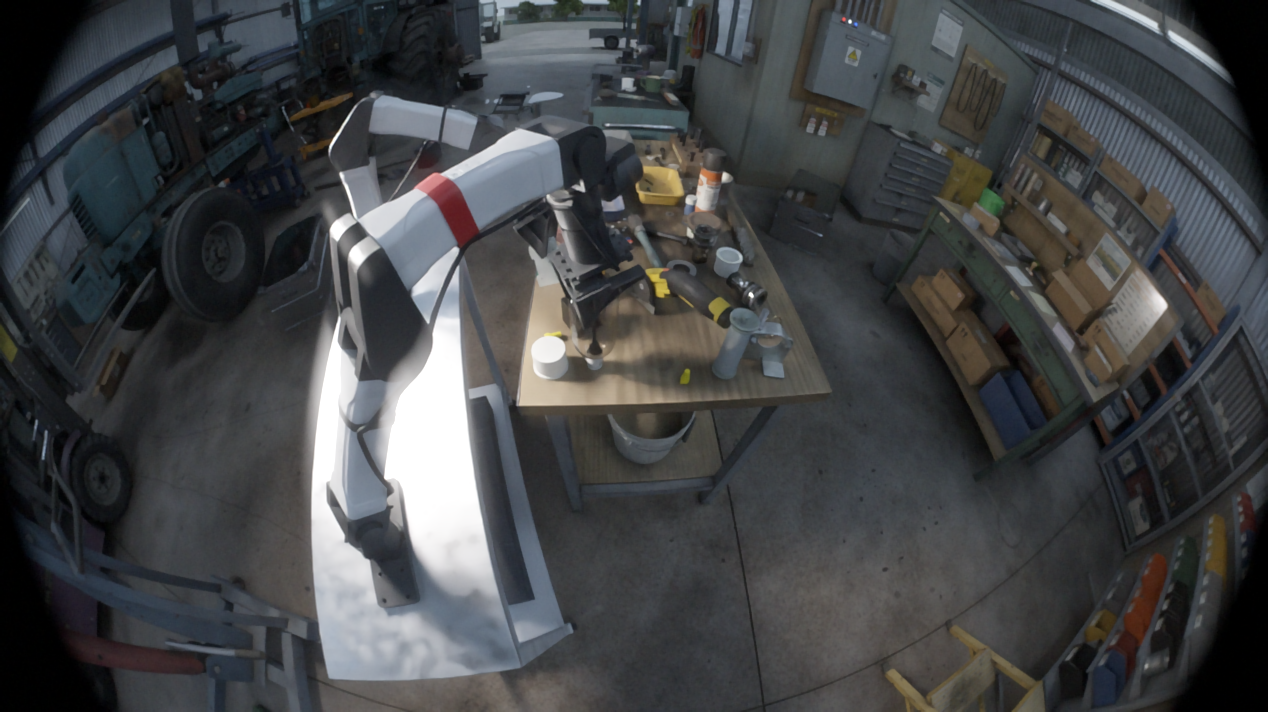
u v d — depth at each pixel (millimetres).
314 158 3673
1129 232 1124
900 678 773
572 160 325
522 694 821
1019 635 775
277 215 2610
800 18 1978
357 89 3508
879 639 951
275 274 1505
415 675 300
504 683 838
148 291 1378
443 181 252
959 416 1677
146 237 929
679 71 4952
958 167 2569
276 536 954
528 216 616
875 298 2297
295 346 1607
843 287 2328
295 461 1198
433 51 4096
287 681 487
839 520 1303
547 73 6792
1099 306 919
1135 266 657
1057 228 1147
